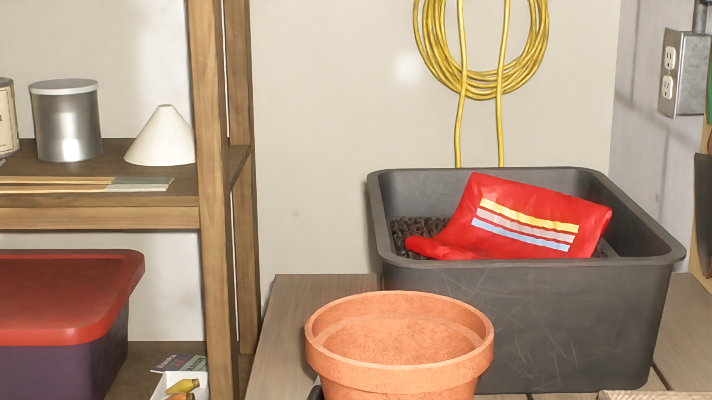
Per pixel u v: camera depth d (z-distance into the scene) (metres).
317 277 1.253
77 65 1.692
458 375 0.711
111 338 1.627
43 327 1.425
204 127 1.315
